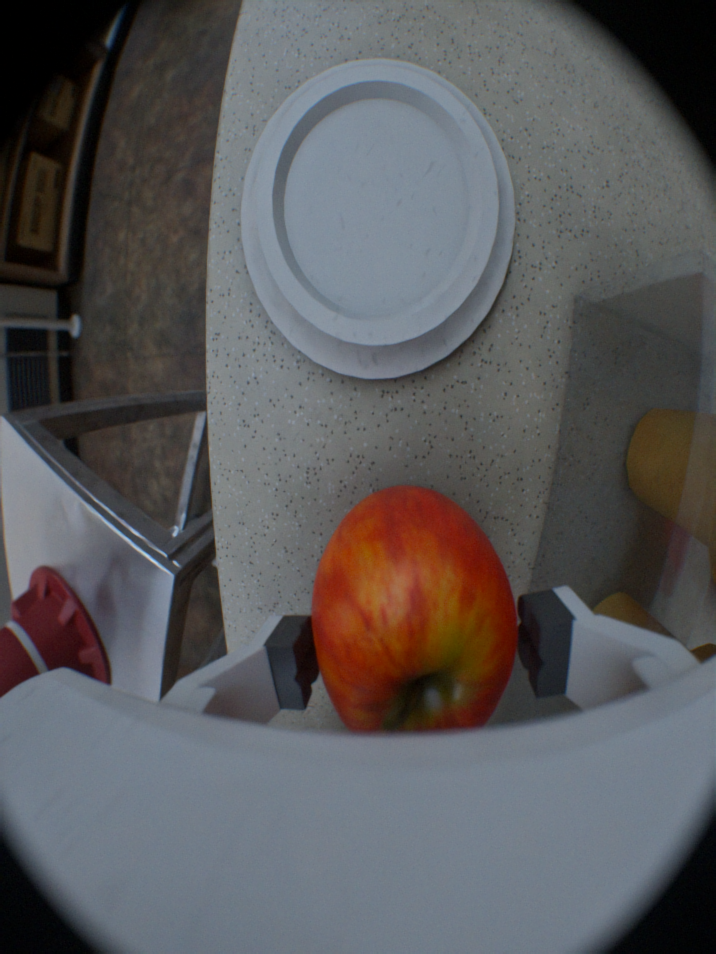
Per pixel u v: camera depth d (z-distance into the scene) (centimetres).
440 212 8.2
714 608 10.9
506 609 6.5
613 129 6.7
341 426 10.9
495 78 7.1
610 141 6.9
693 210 6.6
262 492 11.8
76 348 102.4
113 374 103.7
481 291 8.6
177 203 86.2
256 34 7.2
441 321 8.7
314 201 8.5
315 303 8.9
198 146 80.4
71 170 72.0
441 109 7.0
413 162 7.9
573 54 5.9
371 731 6.7
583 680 5.4
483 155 7.2
